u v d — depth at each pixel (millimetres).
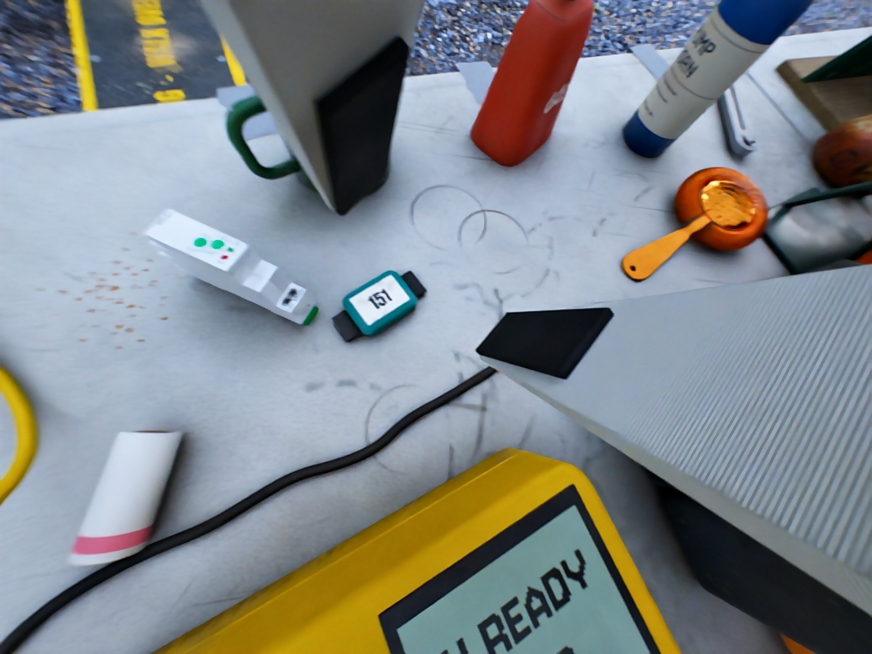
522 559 115
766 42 221
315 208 232
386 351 207
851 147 339
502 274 243
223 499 165
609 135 321
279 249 216
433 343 214
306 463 178
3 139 207
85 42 1101
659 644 115
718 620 190
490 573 111
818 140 378
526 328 60
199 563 155
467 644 104
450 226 248
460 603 107
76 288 185
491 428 203
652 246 270
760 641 191
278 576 159
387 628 101
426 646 101
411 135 272
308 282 212
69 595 139
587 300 249
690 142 343
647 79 368
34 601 141
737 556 160
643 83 363
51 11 1135
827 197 298
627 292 259
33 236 190
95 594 145
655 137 298
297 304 176
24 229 190
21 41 1069
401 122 275
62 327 177
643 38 1815
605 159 308
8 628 137
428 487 185
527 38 205
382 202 244
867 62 404
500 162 278
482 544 115
